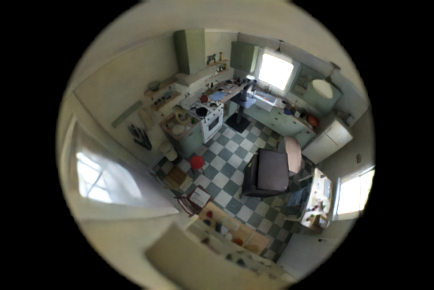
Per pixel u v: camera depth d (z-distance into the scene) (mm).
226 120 3328
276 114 2617
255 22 267
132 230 356
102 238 148
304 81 1829
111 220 278
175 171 2013
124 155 1283
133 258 190
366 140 713
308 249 829
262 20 196
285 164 1472
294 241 1317
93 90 626
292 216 1814
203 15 211
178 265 258
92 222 160
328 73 1198
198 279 219
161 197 1222
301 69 1513
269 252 1399
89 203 206
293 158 2140
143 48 861
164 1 55
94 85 606
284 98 2608
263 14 127
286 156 1545
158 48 1031
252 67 2405
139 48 816
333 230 709
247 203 2096
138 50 827
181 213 1405
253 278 212
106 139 941
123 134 1384
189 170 2499
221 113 2476
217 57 1931
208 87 2476
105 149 712
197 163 2101
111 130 1145
